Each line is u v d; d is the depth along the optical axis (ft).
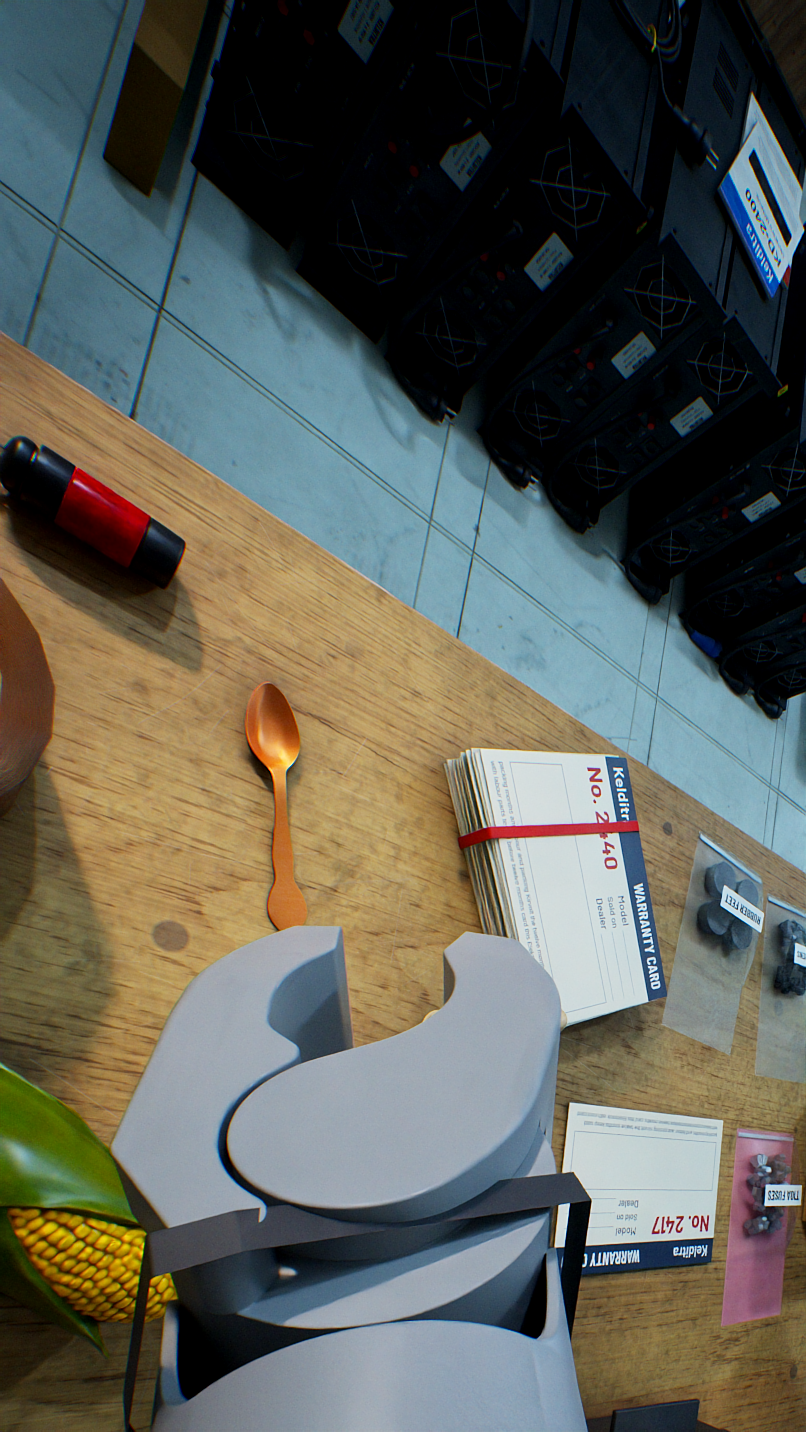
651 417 4.590
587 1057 1.620
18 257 3.058
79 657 0.982
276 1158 0.384
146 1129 0.386
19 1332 0.935
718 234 3.912
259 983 0.518
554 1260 0.453
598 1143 1.631
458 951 0.635
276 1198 0.365
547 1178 0.456
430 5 2.992
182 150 3.485
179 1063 0.433
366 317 4.032
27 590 0.944
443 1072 0.466
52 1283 0.831
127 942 1.019
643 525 5.395
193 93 3.519
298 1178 0.376
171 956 1.056
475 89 3.241
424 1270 0.394
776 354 4.275
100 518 0.943
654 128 3.879
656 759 5.801
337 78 3.267
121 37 3.315
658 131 3.840
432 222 3.683
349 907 1.242
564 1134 1.573
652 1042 1.768
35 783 0.949
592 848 1.505
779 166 4.269
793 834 7.189
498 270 3.795
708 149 3.674
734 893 1.882
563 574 5.135
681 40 3.654
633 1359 1.718
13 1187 0.781
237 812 1.119
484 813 1.337
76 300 3.195
